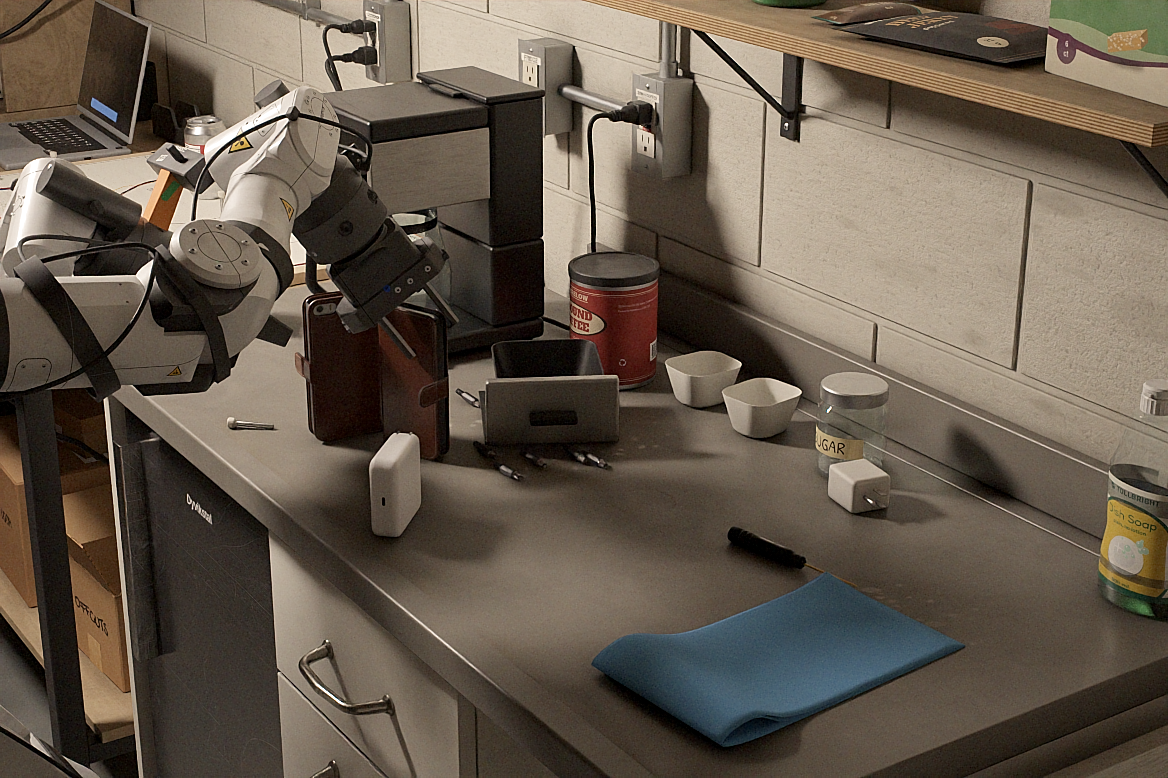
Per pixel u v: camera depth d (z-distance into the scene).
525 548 1.775
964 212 1.892
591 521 1.831
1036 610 1.663
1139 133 1.406
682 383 2.095
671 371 2.105
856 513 1.851
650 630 1.626
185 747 2.431
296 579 1.918
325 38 2.746
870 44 1.679
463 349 2.253
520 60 2.459
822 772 1.419
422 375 1.938
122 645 2.776
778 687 1.530
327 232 1.815
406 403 1.964
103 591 2.778
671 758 1.436
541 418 1.968
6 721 1.899
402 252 1.862
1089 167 1.743
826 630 1.622
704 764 1.429
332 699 1.785
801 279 2.132
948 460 1.953
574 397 1.981
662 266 2.359
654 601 1.676
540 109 2.211
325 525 1.821
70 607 2.612
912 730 1.475
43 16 3.626
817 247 2.097
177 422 2.067
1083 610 1.663
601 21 2.367
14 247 1.763
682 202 2.297
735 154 2.190
